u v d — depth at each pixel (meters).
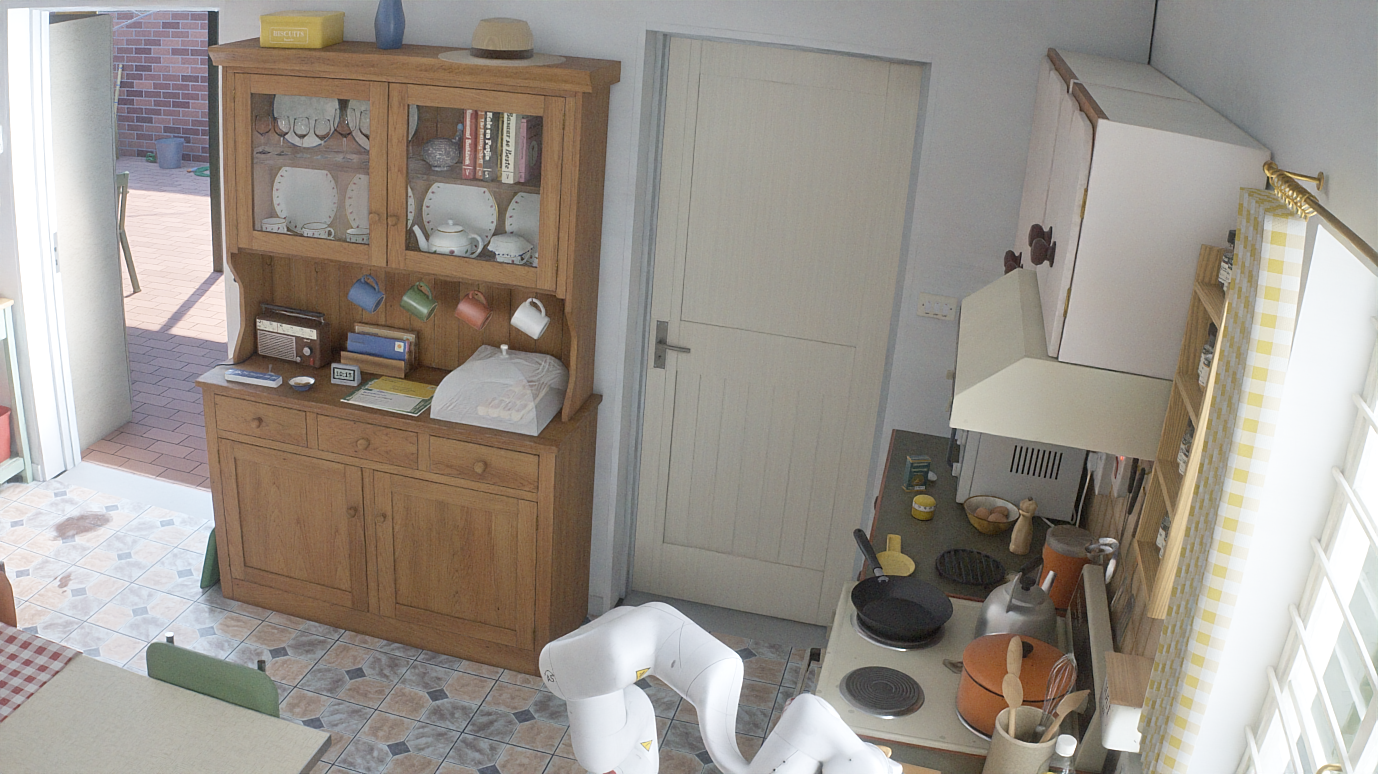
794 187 3.797
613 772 1.762
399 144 3.544
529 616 3.841
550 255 3.553
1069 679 2.326
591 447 3.997
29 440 4.773
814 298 3.911
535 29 3.611
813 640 4.250
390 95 3.494
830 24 3.392
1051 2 3.208
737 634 4.255
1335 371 1.570
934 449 3.660
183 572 4.296
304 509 3.930
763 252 3.899
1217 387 1.590
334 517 3.908
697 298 4.011
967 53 3.323
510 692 3.834
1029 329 2.139
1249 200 1.448
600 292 3.871
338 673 3.834
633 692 1.788
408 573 3.912
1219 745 1.825
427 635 3.981
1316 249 1.519
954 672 2.553
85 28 4.611
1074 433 2.020
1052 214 2.288
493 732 3.634
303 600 4.070
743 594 4.361
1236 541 1.473
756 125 3.755
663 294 4.025
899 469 3.508
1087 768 2.249
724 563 4.334
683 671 1.468
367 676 3.837
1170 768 1.600
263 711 2.468
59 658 2.524
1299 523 1.662
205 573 4.157
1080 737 2.264
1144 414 1.975
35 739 2.257
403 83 3.473
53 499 4.690
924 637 2.667
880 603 2.785
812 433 4.081
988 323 2.308
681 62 3.730
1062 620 2.775
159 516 4.663
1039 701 2.272
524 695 3.826
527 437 3.621
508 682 3.884
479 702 3.769
